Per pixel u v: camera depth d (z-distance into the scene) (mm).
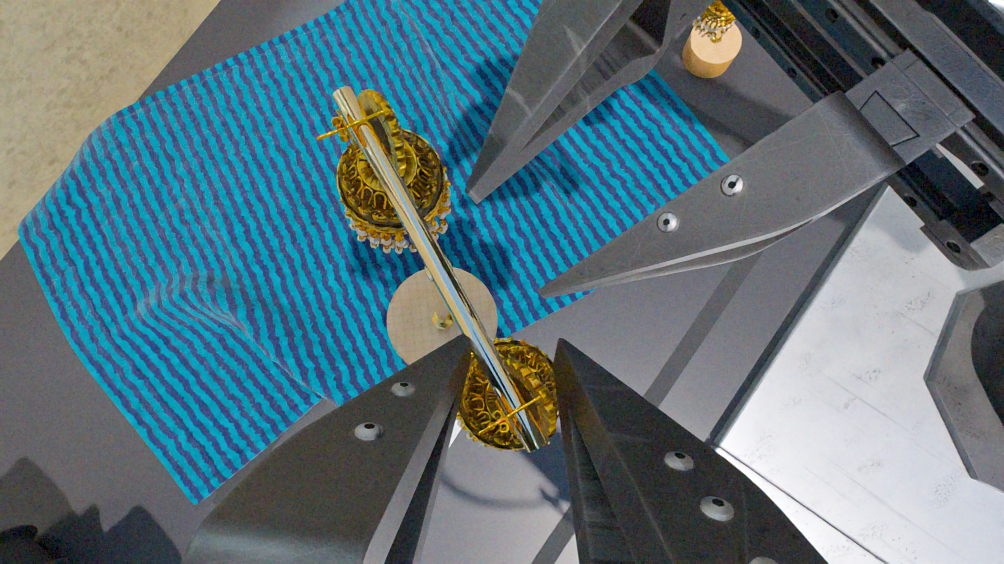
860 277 464
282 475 68
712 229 113
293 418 473
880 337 457
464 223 493
